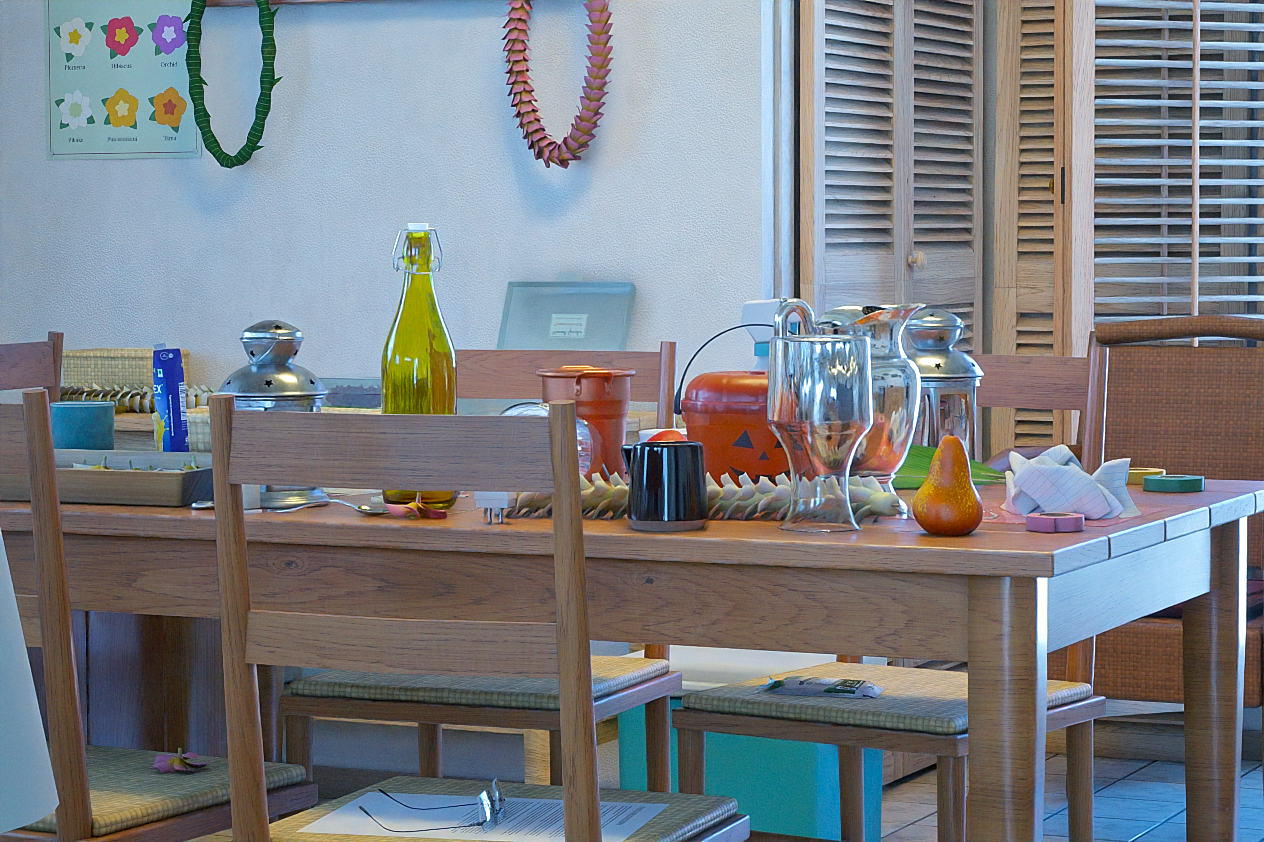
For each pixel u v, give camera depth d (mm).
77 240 6233
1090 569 3409
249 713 3208
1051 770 6318
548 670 3082
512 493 3431
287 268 6030
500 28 5809
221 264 6093
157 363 4110
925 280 6209
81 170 6220
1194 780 3913
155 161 6145
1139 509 3564
